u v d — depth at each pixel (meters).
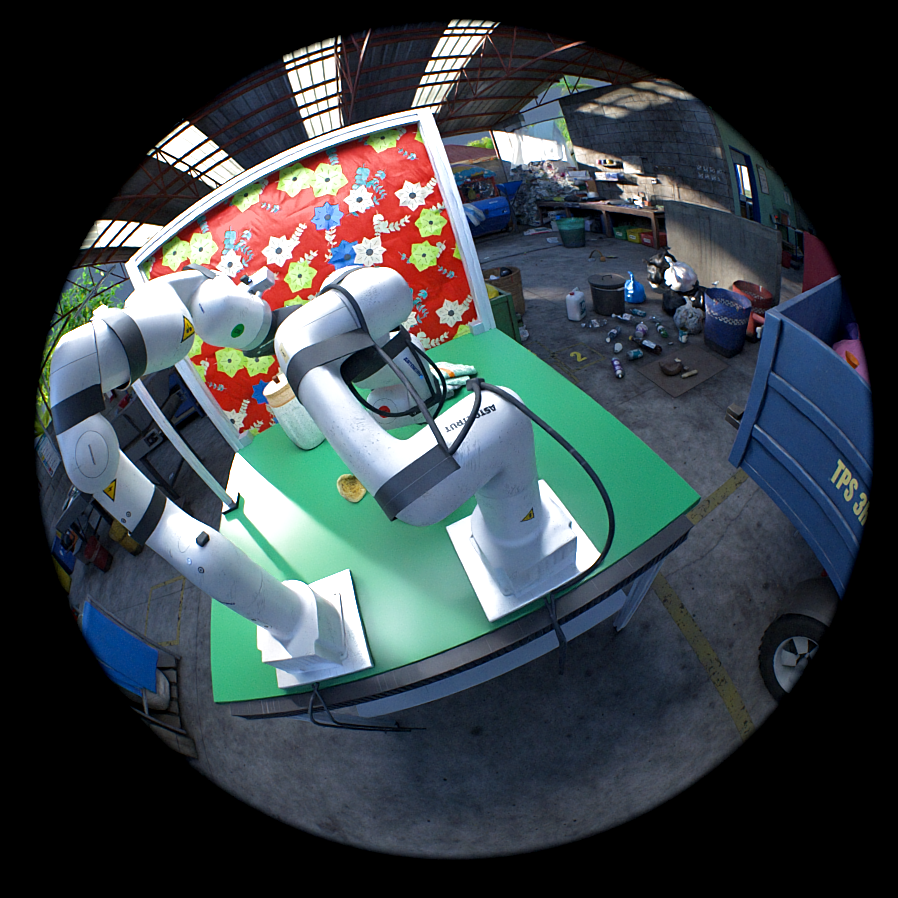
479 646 0.418
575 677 0.945
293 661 0.379
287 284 0.822
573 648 1.032
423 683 0.415
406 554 0.564
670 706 0.717
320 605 0.444
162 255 0.589
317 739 0.911
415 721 0.951
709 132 1.924
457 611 0.465
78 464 0.150
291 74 1.922
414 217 0.836
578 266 3.888
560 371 2.270
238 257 0.714
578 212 6.139
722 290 1.836
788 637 0.484
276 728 0.947
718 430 1.500
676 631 0.923
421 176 0.762
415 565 0.544
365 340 0.332
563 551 0.420
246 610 0.339
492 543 0.443
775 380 0.457
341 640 0.445
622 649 0.962
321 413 0.295
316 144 0.583
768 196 2.526
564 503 0.553
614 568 0.444
